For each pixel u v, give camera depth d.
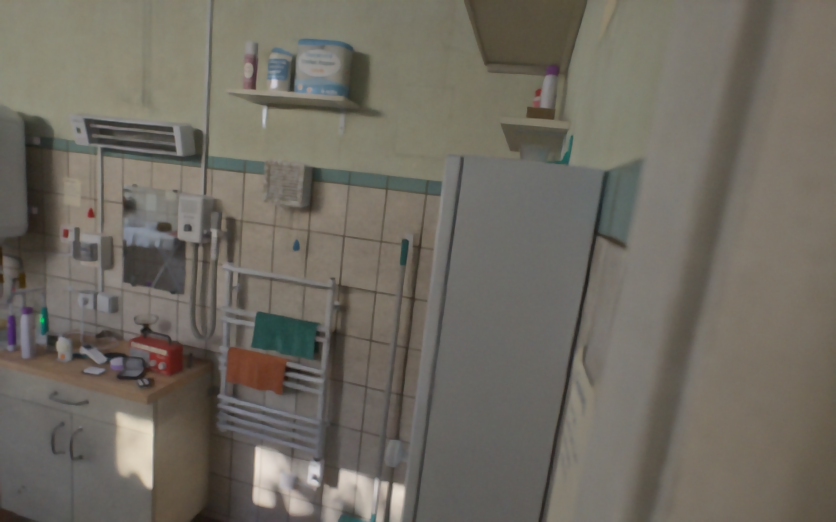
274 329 1.843
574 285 0.384
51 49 2.030
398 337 1.828
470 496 0.435
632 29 0.358
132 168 2.018
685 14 0.164
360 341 1.870
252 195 1.893
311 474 1.899
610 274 0.295
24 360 1.853
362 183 1.771
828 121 0.113
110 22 1.938
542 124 0.922
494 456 0.423
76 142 1.950
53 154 2.112
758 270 0.122
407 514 0.454
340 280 1.854
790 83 0.114
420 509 0.450
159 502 1.848
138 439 1.774
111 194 2.065
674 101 0.160
